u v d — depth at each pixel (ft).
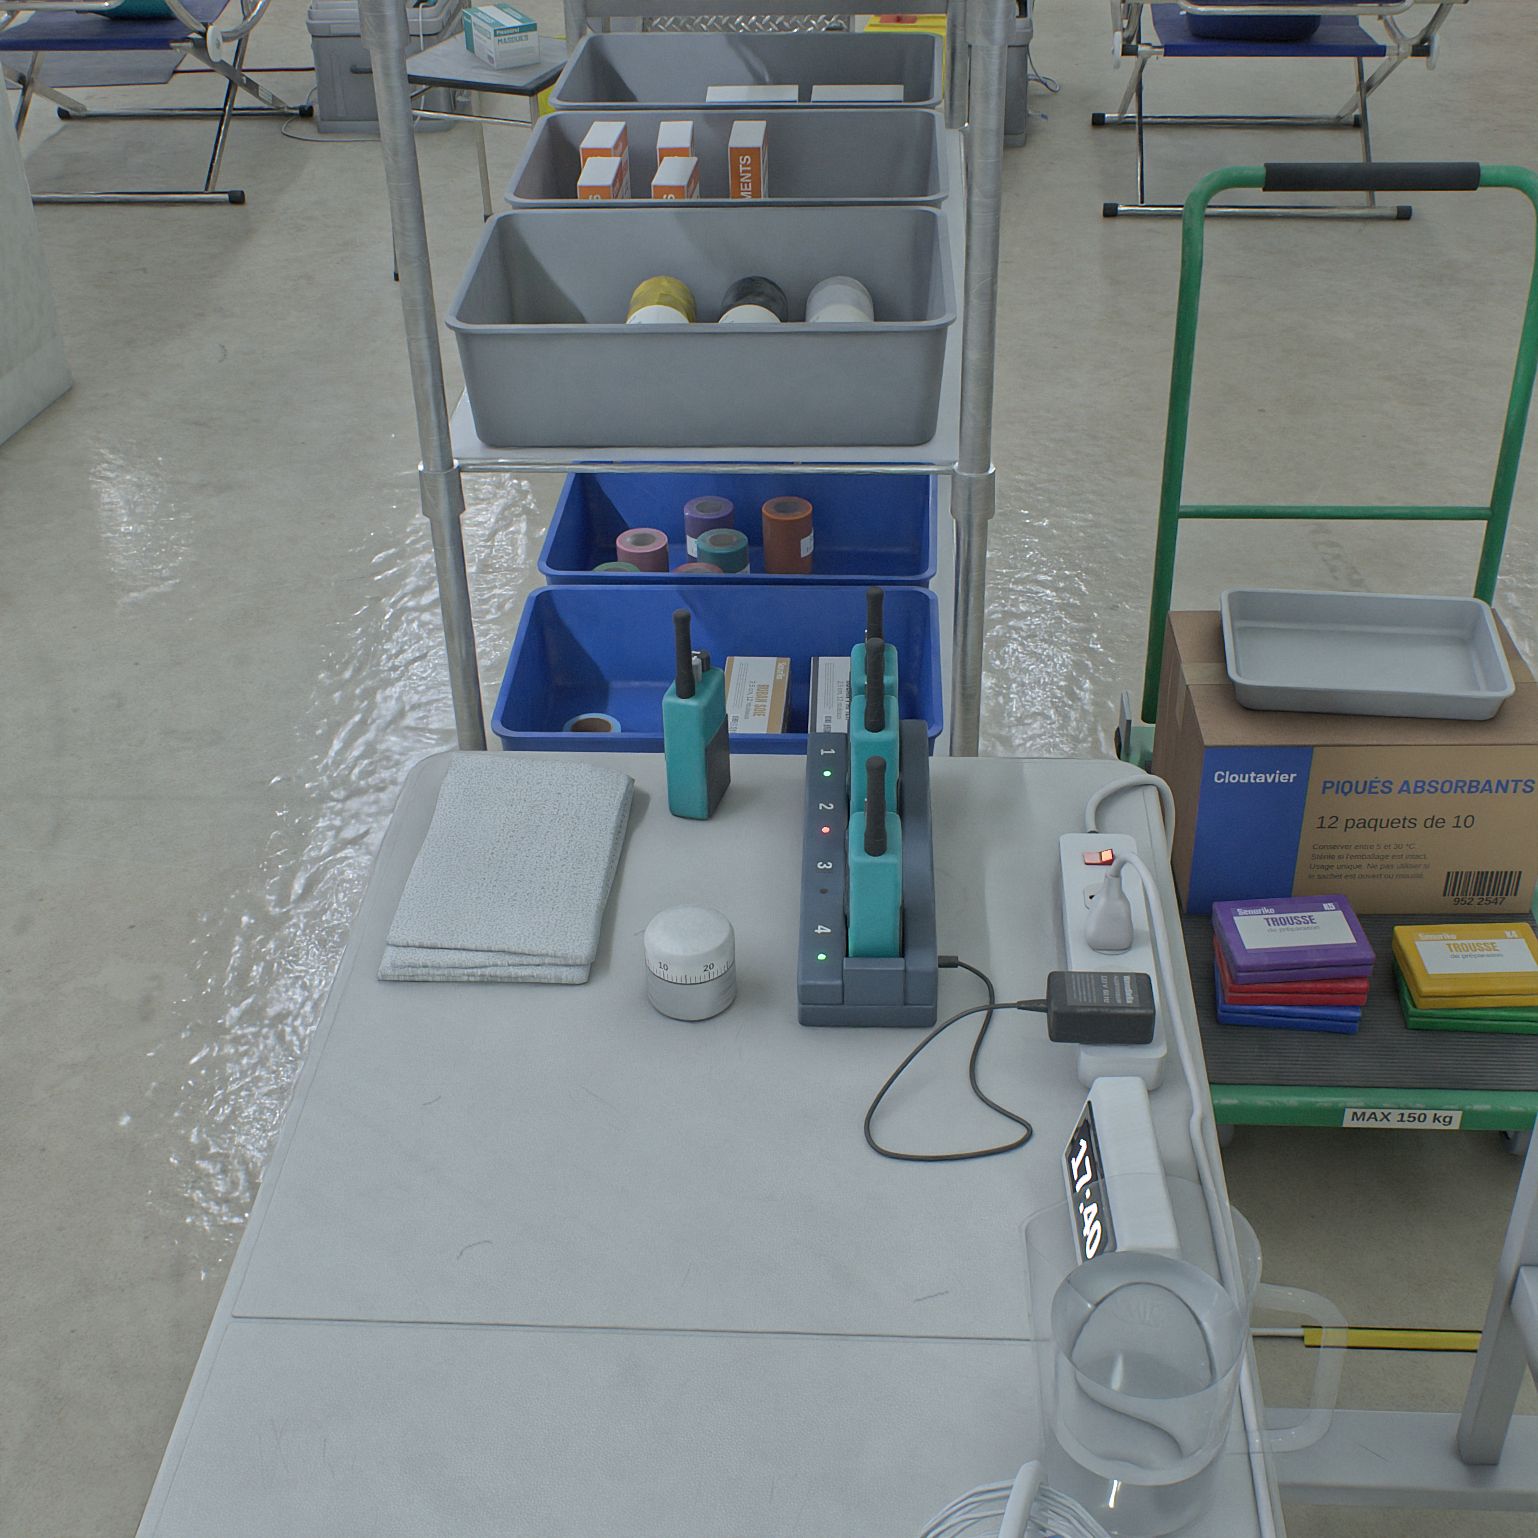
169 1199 7.589
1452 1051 7.276
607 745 6.002
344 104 18.151
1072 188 16.635
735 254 6.028
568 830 5.180
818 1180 4.257
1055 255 15.398
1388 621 8.104
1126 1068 4.406
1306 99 18.485
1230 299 14.606
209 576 11.541
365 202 16.721
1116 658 10.605
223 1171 7.702
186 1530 3.596
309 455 12.812
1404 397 13.175
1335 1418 6.144
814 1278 4.039
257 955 8.754
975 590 5.522
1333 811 7.651
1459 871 7.793
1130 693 10.324
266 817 9.594
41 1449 6.682
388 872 5.166
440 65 14.521
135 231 16.266
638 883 5.106
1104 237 15.691
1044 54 19.864
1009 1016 4.666
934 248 5.900
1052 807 5.337
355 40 17.853
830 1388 3.819
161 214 16.586
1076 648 10.696
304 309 14.825
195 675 10.661
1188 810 7.825
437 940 4.819
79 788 9.825
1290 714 7.656
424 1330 3.952
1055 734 10.031
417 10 17.693
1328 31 15.921
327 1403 3.815
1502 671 7.597
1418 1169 7.580
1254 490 12.141
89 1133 7.885
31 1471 6.612
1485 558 8.398
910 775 5.152
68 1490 6.549
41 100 19.306
